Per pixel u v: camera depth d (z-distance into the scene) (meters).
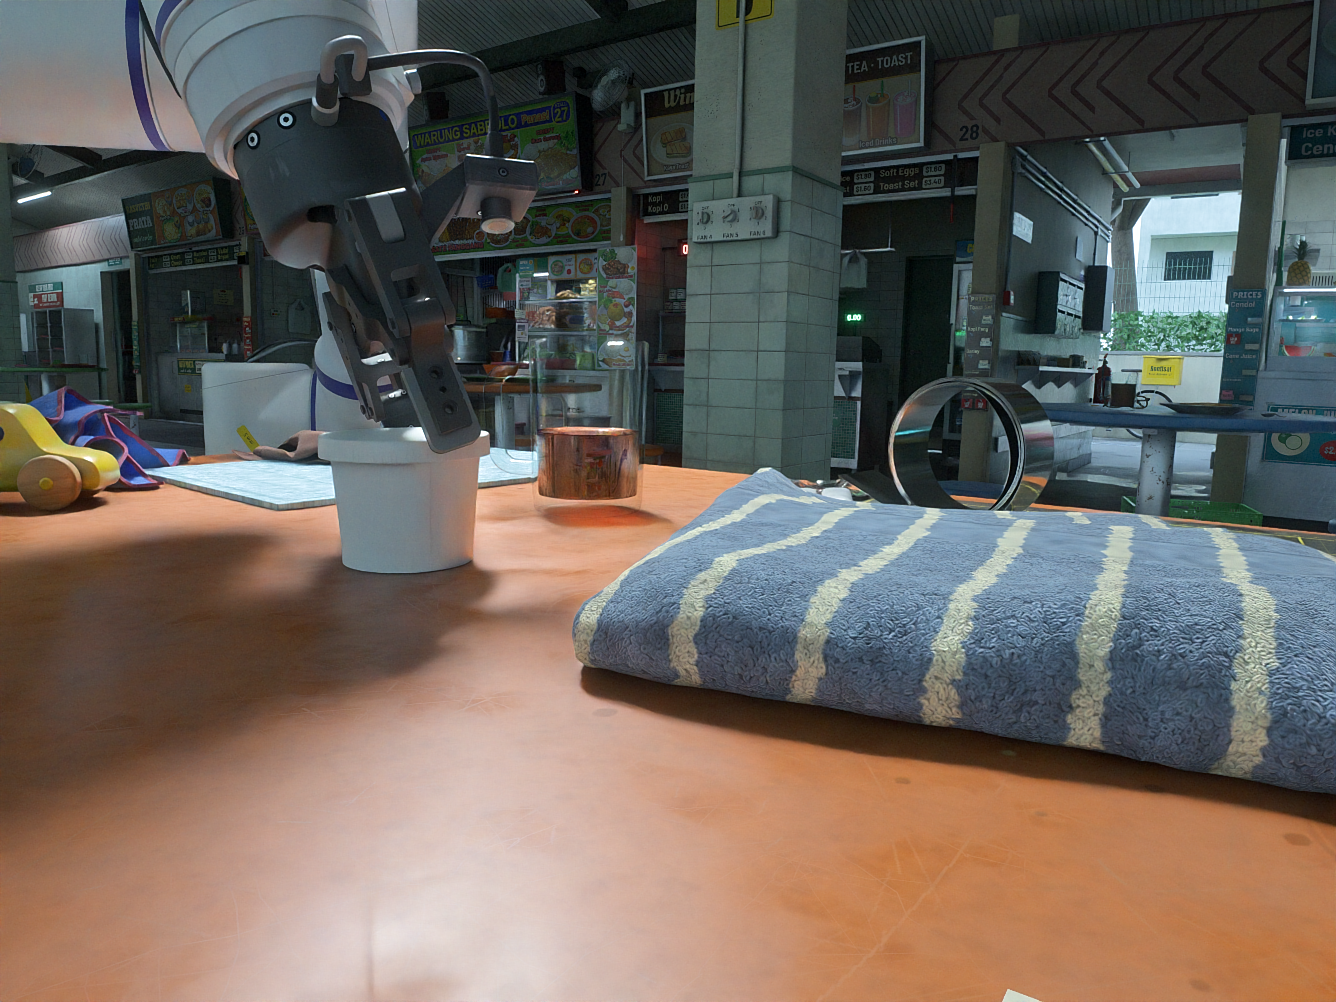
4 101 0.467
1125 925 0.146
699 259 3.173
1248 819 0.182
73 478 0.517
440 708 0.235
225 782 0.190
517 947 0.139
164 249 11.169
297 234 0.387
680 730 0.225
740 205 3.008
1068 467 7.703
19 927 0.139
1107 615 0.216
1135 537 0.313
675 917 0.148
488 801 0.186
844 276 6.808
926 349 9.397
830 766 0.206
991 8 5.501
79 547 0.420
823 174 3.133
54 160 11.518
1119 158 7.165
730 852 0.168
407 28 0.965
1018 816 0.183
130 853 0.161
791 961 0.137
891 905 0.152
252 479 0.639
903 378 9.543
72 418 0.647
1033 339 6.232
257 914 0.145
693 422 3.267
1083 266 7.437
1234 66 4.537
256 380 1.286
